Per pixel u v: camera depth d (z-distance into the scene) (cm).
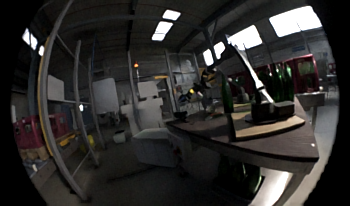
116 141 194.6
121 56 614.1
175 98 261.3
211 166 65.5
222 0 282.6
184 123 69.5
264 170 36.1
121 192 59.6
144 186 71.9
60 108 250.0
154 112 235.3
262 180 29.5
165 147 101.6
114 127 410.2
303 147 7.2
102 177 78.0
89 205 27.6
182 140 49.7
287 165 9.4
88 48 433.6
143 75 680.4
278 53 294.3
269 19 244.9
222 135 37.0
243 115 48.1
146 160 115.2
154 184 74.9
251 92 93.0
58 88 51.0
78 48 94.9
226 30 554.6
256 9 273.8
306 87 30.0
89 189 49.4
